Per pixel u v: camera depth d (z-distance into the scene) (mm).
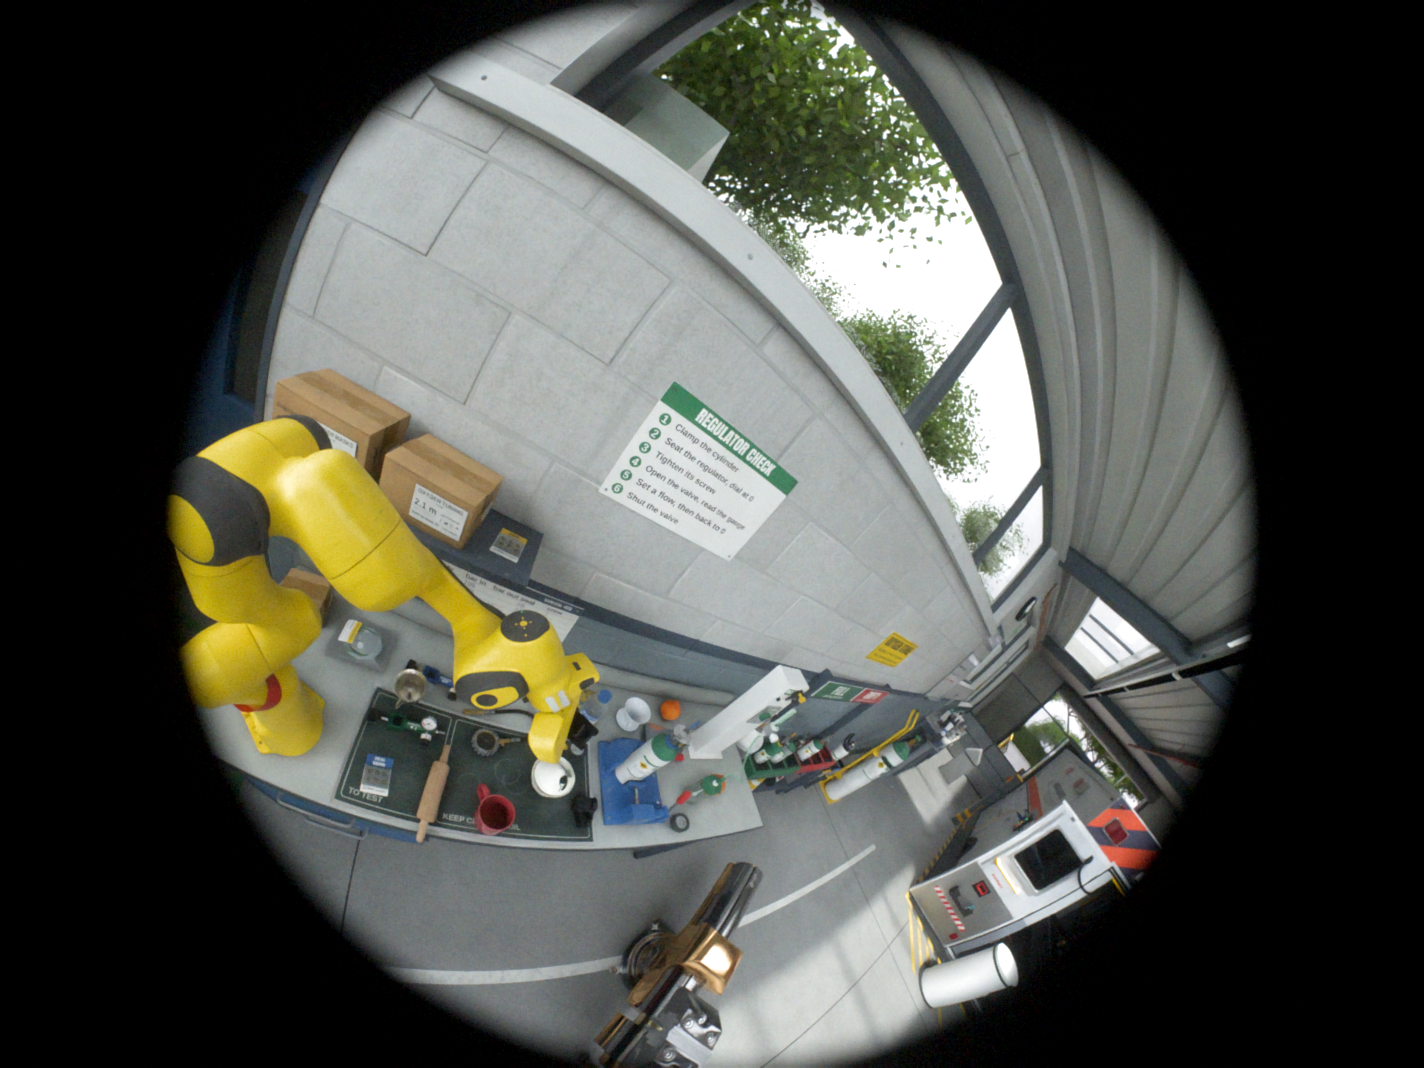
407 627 669
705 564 896
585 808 611
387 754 414
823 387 698
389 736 445
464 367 475
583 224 401
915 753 2982
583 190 363
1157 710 1570
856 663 1562
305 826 355
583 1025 356
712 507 794
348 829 475
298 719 258
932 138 436
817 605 1151
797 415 722
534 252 405
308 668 377
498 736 652
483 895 636
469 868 693
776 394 681
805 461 798
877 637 1465
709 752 1056
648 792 789
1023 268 649
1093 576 1790
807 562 1005
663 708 1073
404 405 464
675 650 1075
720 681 1270
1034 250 551
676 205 387
